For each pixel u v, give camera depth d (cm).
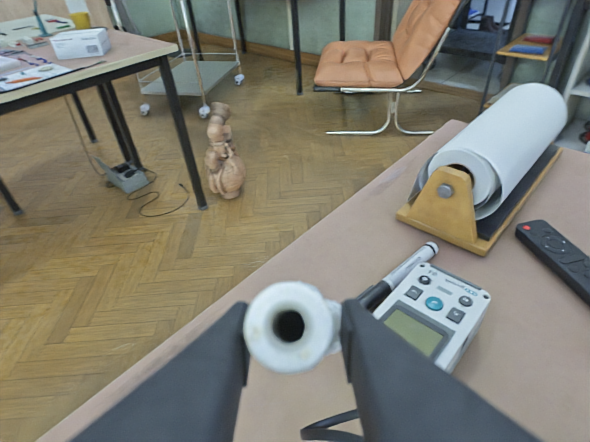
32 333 130.0
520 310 39.4
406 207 51.7
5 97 105.4
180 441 6.9
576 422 30.8
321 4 301.0
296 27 255.3
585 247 45.8
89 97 309.7
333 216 53.5
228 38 392.7
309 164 205.3
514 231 48.7
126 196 192.4
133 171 197.6
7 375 118.2
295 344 9.8
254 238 161.0
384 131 229.7
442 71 304.2
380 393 8.2
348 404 33.1
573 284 40.3
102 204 188.2
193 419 7.4
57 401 110.6
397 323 32.7
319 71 214.4
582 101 207.9
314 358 9.7
